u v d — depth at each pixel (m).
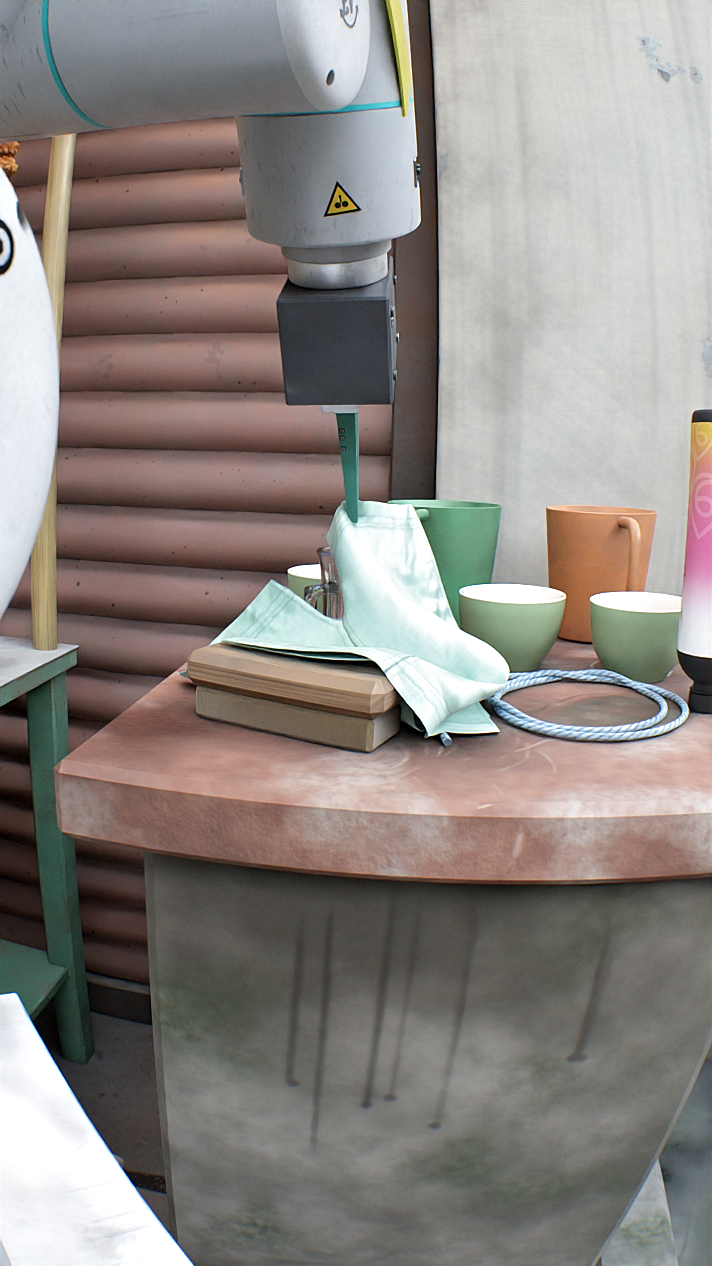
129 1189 0.279
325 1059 0.468
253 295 1.034
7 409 0.149
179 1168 0.497
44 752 0.950
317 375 0.458
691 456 0.517
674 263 0.870
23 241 0.151
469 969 0.447
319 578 0.740
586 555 0.733
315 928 0.467
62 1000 0.965
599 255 0.889
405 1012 0.456
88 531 1.085
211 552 1.052
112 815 0.426
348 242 0.411
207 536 1.054
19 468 0.153
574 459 0.904
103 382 1.078
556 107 0.890
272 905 0.472
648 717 0.509
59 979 0.933
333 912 0.464
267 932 0.473
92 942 1.127
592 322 0.894
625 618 0.586
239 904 0.476
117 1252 0.232
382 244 0.440
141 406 1.075
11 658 0.904
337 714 0.477
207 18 0.281
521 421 0.915
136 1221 0.256
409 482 0.977
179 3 0.281
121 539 1.076
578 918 0.433
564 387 0.904
